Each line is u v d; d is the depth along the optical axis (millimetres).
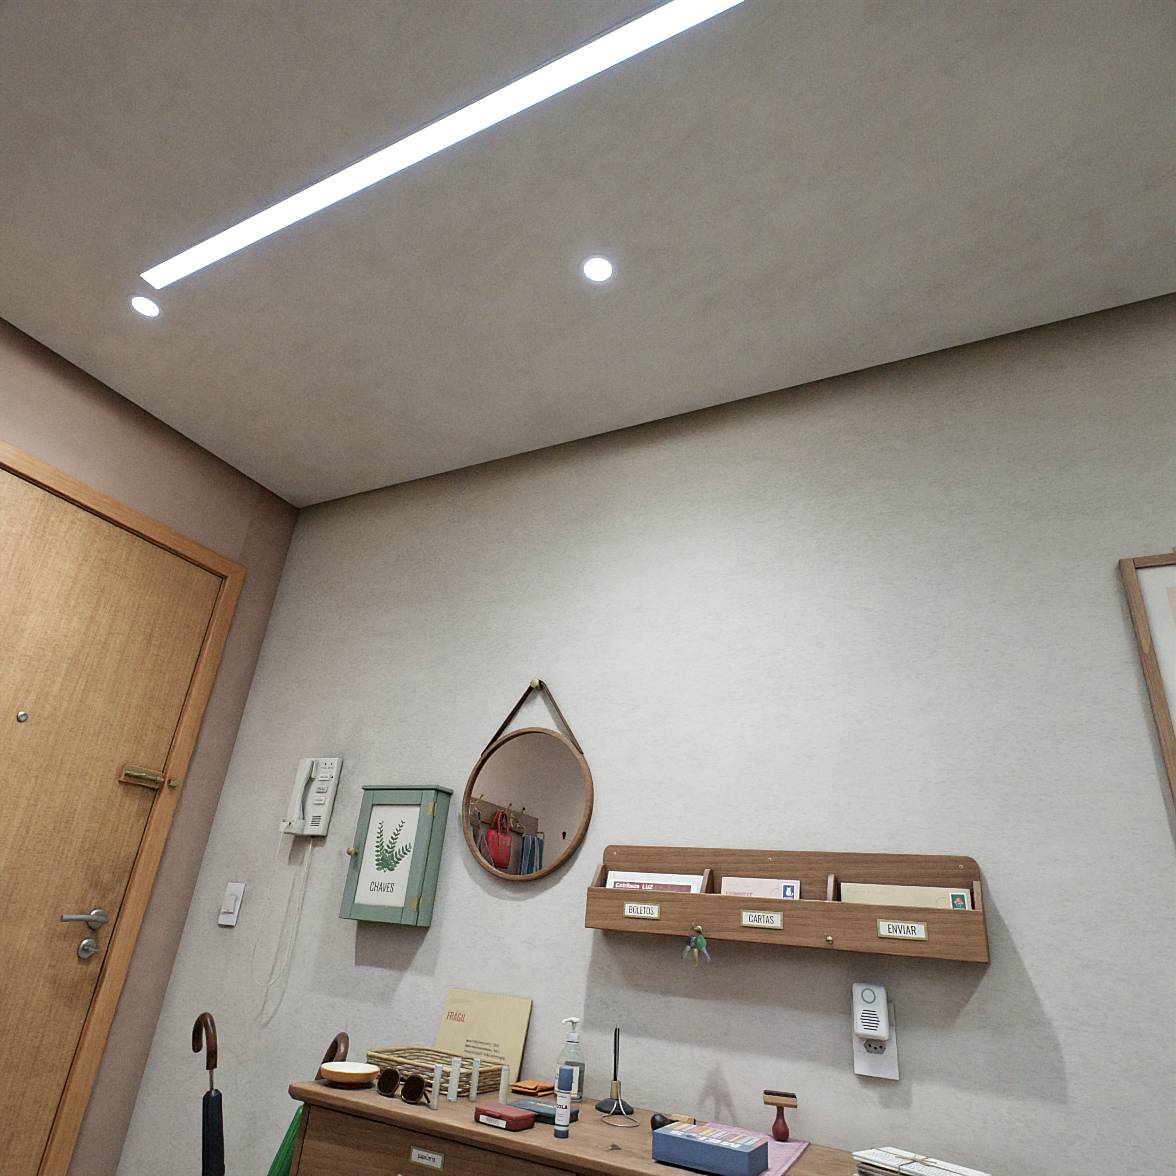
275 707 2533
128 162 1582
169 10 1304
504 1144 1214
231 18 1307
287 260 1784
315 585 2696
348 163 1539
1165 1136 1166
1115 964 1274
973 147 1399
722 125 1402
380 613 2477
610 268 1721
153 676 2338
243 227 1706
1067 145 1380
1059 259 1599
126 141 1539
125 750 2235
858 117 1367
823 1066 1409
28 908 1966
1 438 2046
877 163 1442
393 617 2440
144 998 2192
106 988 2092
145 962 2208
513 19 1270
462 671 2211
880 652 1667
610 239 1652
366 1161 1332
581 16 1257
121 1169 2065
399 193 1593
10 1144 1869
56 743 2073
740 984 1531
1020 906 1367
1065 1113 1229
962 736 1523
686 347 1929
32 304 1995
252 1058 2011
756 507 1967
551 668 2066
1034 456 1682
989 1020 1322
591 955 1697
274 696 2558
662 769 1796
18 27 1352
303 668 2546
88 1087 2022
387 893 1941
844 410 1960
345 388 2199
